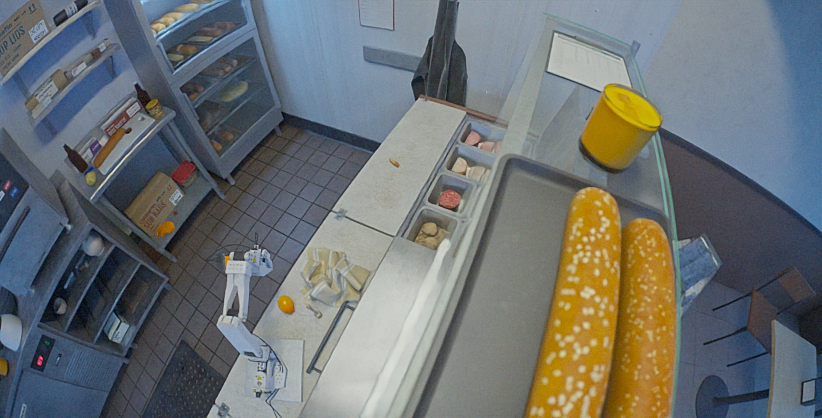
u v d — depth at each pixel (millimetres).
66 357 610
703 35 841
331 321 755
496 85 1514
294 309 759
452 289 276
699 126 1154
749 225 1367
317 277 789
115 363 964
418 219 1032
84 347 749
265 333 705
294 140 2391
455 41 1346
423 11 1310
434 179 1114
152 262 1429
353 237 913
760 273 1584
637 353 221
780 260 1387
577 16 1062
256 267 622
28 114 523
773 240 1322
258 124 2024
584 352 213
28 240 468
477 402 230
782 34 598
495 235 333
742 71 838
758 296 1339
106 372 882
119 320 1081
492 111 1657
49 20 439
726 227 1484
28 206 449
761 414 1163
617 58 694
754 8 615
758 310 1275
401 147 1158
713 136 1146
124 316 1180
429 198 1086
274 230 1880
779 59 679
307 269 772
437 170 1126
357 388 631
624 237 323
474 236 311
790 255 1301
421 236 1046
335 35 1590
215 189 1853
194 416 1082
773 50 674
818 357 1195
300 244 1844
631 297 263
